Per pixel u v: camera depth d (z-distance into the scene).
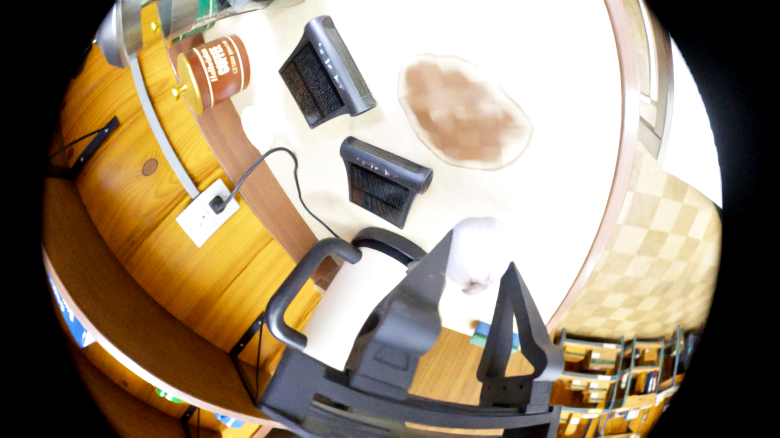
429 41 0.104
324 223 0.411
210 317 0.316
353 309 0.237
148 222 0.215
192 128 0.260
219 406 0.153
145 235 0.209
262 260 0.418
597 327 1.103
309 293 0.527
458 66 0.107
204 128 0.267
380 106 0.164
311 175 0.312
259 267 0.412
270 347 0.433
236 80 0.202
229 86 0.200
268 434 0.940
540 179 0.125
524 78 0.088
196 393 0.136
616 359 0.888
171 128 0.224
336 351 0.208
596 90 0.060
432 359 1.151
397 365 0.057
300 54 0.134
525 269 0.191
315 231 0.485
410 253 0.267
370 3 0.097
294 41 0.150
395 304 0.062
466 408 0.053
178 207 0.263
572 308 1.217
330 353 0.207
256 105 0.263
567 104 0.080
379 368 0.055
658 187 0.344
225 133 0.303
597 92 0.060
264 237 0.422
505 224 0.173
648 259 0.516
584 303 1.096
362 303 0.240
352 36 0.125
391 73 0.136
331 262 0.553
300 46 0.128
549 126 0.097
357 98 0.144
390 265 0.267
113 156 0.129
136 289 0.170
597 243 0.115
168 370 0.122
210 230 0.293
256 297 0.407
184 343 0.212
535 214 0.146
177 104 0.220
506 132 0.120
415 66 0.123
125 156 0.154
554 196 0.125
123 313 0.103
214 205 0.268
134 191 0.183
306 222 0.480
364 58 0.137
